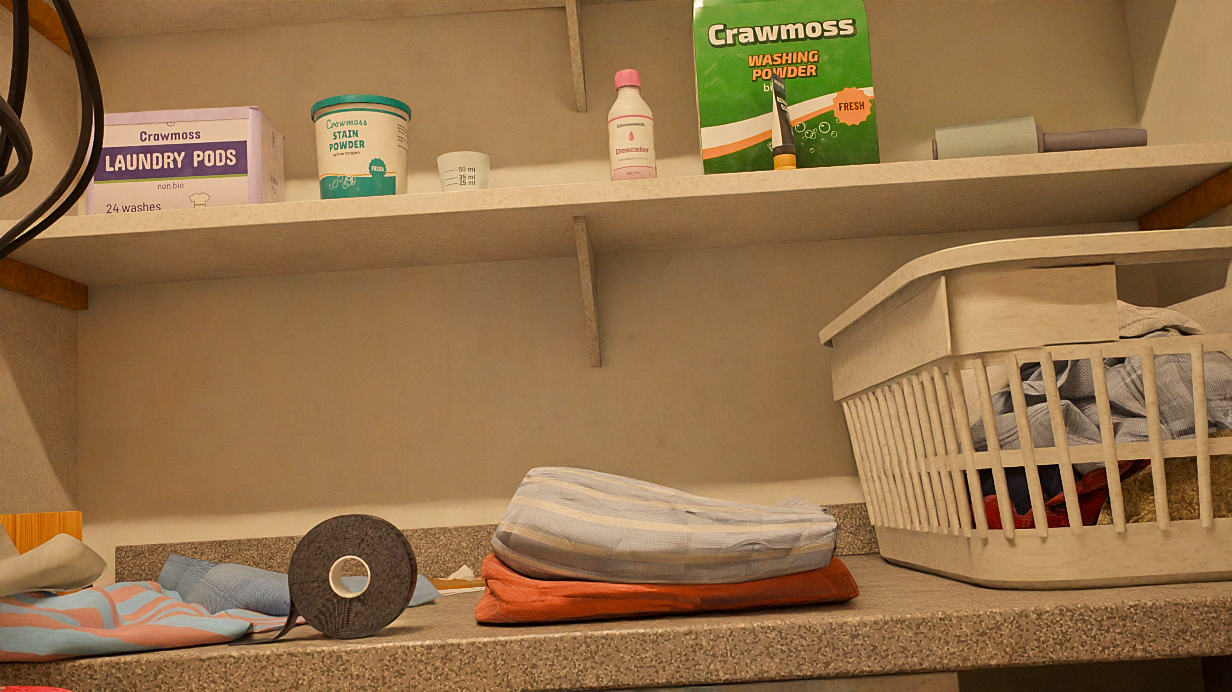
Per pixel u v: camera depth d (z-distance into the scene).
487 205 1.186
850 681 0.789
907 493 1.043
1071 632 0.754
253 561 1.393
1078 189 1.246
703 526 0.791
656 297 1.432
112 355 1.443
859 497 1.395
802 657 0.757
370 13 1.466
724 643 0.760
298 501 1.415
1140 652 0.752
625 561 0.794
